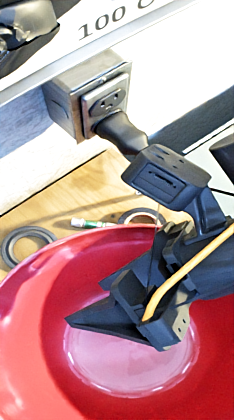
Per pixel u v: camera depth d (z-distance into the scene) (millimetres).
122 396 537
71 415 484
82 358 553
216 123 925
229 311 519
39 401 473
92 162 627
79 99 346
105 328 332
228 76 681
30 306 503
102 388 541
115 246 494
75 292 552
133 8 212
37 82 212
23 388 468
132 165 300
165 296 301
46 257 458
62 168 600
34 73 213
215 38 512
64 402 500
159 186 299
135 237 475
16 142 448
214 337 543
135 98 536
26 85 212
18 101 379
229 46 564
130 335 316
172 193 299
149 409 518
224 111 874
